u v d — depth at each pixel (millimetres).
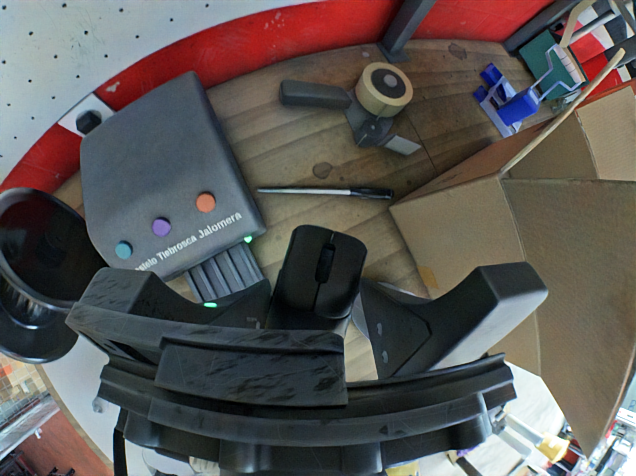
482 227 228
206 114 221
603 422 51
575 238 93
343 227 413
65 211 274
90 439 280
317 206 406
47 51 92
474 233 246
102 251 197
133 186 199
